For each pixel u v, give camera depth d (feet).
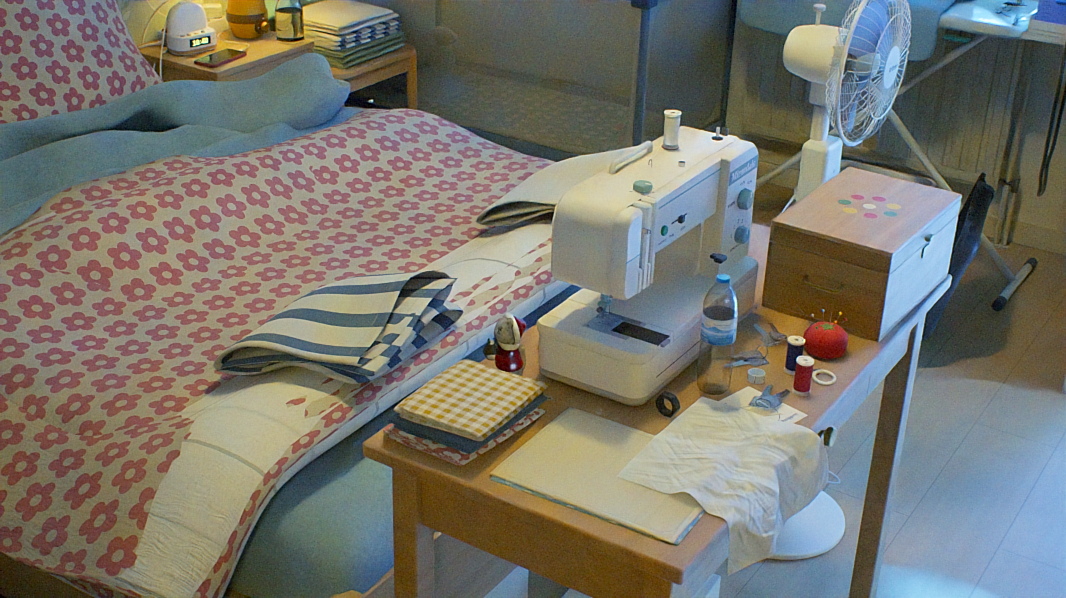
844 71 7.714
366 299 7.223
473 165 10.337
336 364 6.833
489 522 5.873
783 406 6.305
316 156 9.917
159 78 12.032
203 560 6.214
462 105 14.943
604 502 5.555
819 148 8.340
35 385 7.295
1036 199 13.964
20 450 6.989
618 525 5.440
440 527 6.057
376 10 14.288
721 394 6.391
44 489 6.766
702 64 14.688
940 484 10.141
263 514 6.633
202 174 9.160
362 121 10.543
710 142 6.709
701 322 6.273
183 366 7.542
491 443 5.897
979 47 13.444
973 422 10.952
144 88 11.761
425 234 9.208
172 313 8.104
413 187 9.923
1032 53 13.223
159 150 10.305
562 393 6.355
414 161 10.245
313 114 10.717
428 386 6.007
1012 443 10.686
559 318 6.378
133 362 7.564
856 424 10.870
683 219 6.285
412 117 10.781
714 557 5.822
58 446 6.961
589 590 5.690
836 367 6.659
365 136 10.302
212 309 8.171
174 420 6.932
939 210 7.194
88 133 10.388
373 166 10.056
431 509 6.046
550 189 8.967
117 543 6.365
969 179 13.975
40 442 7.007
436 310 7.283
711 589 7.321
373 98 15.556
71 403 7.170
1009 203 13.882
